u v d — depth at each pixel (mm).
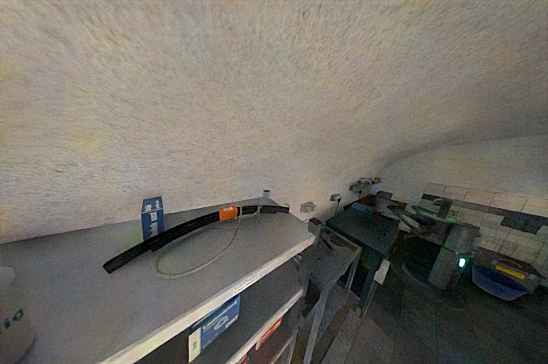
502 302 1174
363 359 774
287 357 513
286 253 318
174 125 318
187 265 264
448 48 284
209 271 255
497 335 934
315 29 214
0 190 286
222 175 577
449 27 241
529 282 1273
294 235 392
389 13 210
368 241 1021
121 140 303
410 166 2291
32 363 136
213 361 275
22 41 154
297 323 488
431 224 1214
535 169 1432
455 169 1887
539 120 962
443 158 1979
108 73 200
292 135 525
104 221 444
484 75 397
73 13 146
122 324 170
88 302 191
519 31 268
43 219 361
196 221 385
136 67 204
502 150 1589
